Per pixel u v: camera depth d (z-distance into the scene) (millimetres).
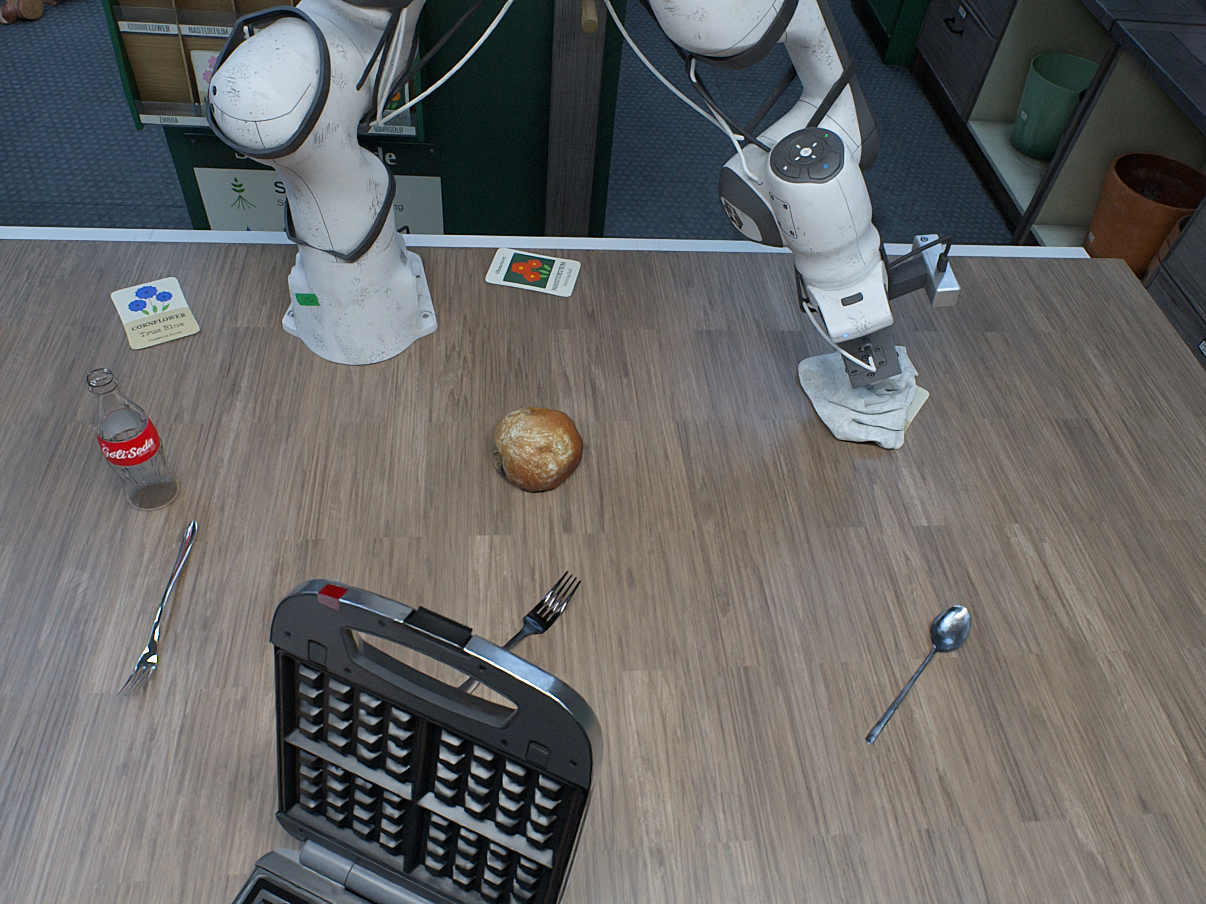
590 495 1004
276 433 1021
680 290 1251
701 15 753
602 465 1033
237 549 918
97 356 1073
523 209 2016
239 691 821
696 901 740
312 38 832
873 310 908
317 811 688
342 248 992
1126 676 915
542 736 540
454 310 1182
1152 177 2709
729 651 893
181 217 2698
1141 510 1062
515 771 571
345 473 993
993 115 3267
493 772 587
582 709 529
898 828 794
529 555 945
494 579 922
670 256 1299
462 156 1907
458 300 1196
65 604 862
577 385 1113
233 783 768
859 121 925
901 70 3748
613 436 1064
